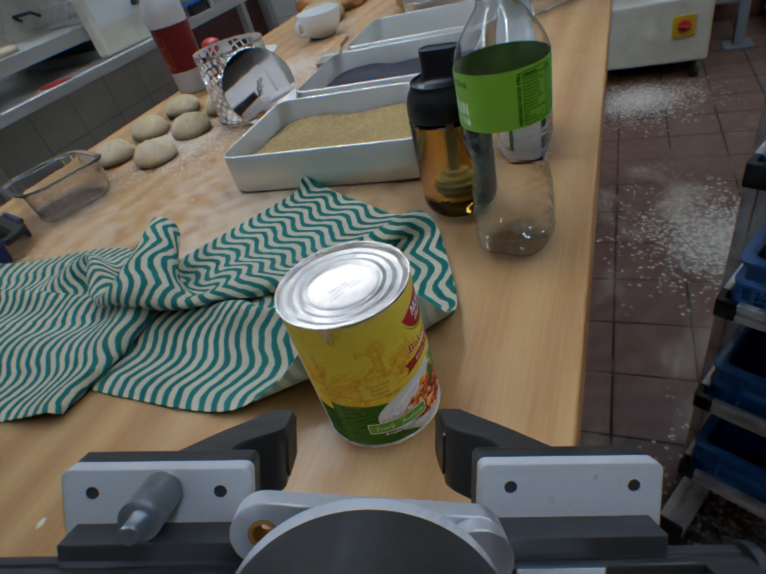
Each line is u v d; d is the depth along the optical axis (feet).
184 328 1.467
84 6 6.539
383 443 1.017
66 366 1.445
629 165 7.083
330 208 1.838
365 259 0.961
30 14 6.863
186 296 1.475
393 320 0.856
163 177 2.505
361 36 3.167
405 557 0.259
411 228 1.546
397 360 0.902
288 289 0.946
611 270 5.570
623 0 8.538
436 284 1.368
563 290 1.244
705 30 8.155
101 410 1.308
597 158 1.685
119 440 1.212
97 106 9.021
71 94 8.579
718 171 6.489
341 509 0.301
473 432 0.548
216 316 1.422
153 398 1.288
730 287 2.120
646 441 4.006
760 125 2.120
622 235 5.976
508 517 0.395
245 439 0.529
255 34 2.814
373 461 1.005
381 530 0.279
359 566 0.249
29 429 1.318
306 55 3.754
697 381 4.305
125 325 1.453
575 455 0.406
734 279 2.052
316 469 1.022
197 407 1.224
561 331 1.146
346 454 1.032
